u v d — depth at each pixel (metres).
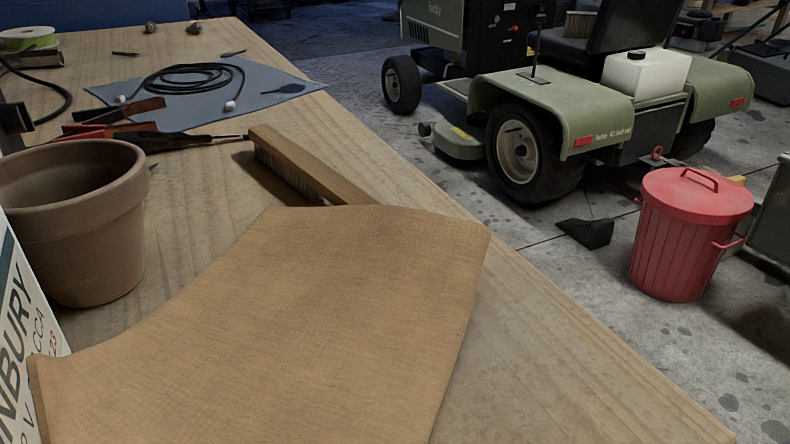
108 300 0.392
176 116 0.717
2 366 0.230
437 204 0.515
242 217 0.497
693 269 1.634
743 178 2.234
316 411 0.308
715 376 1.472
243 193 0.537
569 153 1.883
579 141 1.867
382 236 0.411
